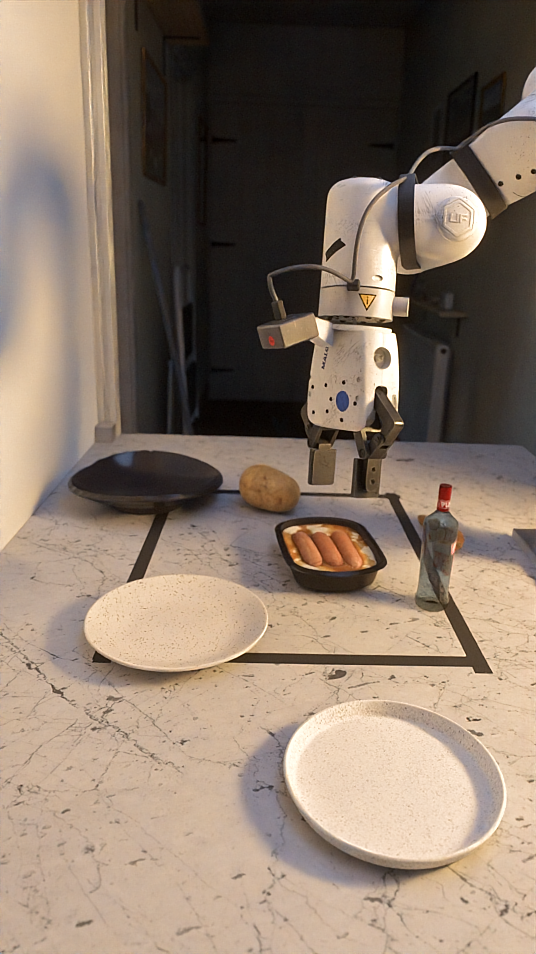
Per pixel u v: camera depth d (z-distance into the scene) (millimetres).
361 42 4404
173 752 577
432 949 419
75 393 1280
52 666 688
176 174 3739
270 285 641
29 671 678
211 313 4977
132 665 655
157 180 2507
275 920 435
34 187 1020
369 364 650
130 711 626
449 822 505
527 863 481
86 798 526
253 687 666
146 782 544
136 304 2237
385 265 653
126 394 2189
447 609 821
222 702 643
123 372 2165
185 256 3883
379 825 501
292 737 570
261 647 732
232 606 788
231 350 5046
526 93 771
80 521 1040
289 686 669
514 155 702
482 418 2689
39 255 1053
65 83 1152
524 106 678
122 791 534
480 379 2726
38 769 553
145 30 2235
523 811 526
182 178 3735
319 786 536
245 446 1448
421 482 1262
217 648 710
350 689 667
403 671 698
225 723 615
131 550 950
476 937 427
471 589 871
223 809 521
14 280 952
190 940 420
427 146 3733
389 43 4406
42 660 697
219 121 4538
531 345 2211
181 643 719
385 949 418
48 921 429
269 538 1003
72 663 694
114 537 989
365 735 594
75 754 571
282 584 869
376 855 461
